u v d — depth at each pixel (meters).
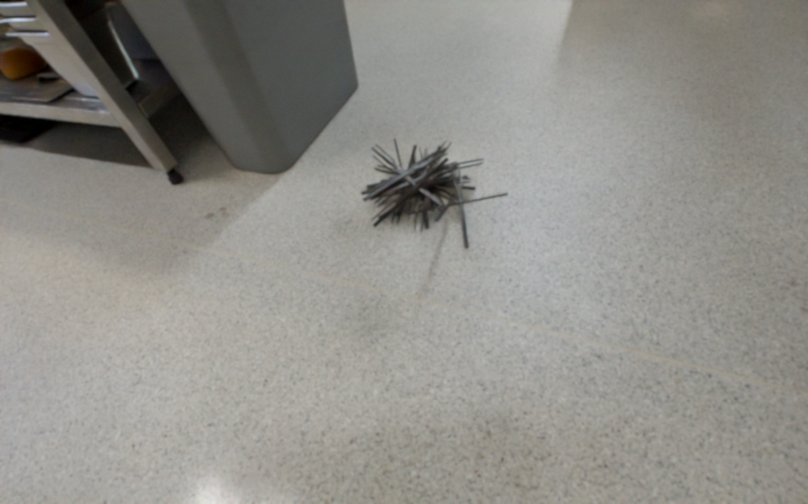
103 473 0.540
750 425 0.466
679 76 0.966
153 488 0.519
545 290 0.627
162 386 0.614
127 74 0.890
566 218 0.719
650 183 0.746
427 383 0.557
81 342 0.695
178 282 0.756
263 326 0.661
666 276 0.612
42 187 1.063
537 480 0.463
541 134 0.895
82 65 0.744
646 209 0.706
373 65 1.259
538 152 0.854
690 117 0.857
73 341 0.699
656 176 0.755
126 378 0.633
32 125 1.283
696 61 0.999
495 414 0.517
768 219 0.653
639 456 0.463
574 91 0.991
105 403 0.609
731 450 0.453
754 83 0.903
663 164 0.774
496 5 1.439
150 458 0.545
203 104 0.827
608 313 0.585
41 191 1.050
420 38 1.345
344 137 1.007
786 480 0.428
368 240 0.756
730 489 0.431
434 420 0.523
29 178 1.105
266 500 0.492
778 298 0.562
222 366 0.623
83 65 0.743
